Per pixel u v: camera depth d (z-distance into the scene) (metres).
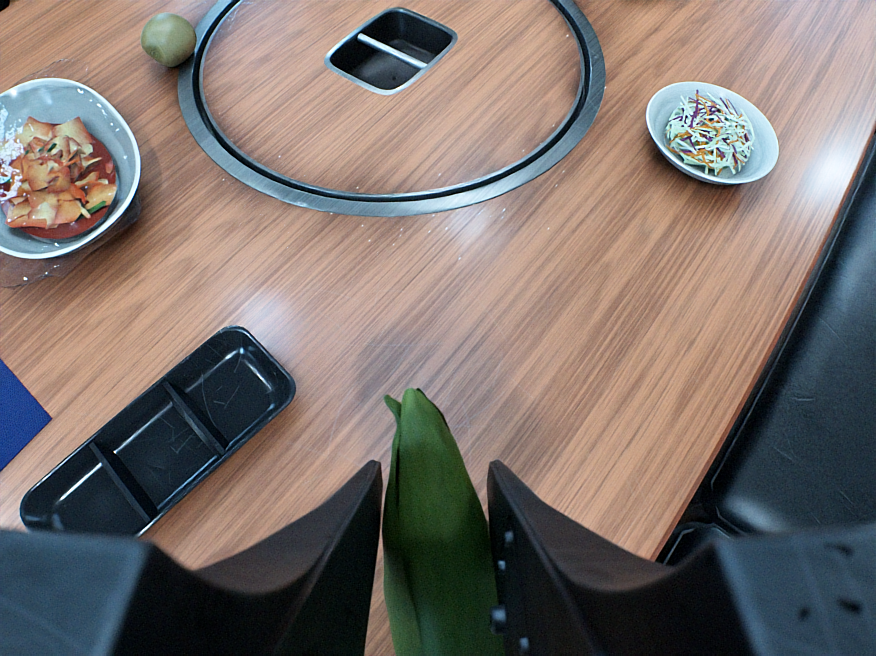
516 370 0.394
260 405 0.372
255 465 0.361
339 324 0.405
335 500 0.109
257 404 0.372
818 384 0.696
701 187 0.470
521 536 0.099
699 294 0.424
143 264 0.423
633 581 0.065
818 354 0.715
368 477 0.127
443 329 0.406
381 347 0.399
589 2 0.577
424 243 0.437
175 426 0.363
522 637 0.100
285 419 0.374
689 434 0.377
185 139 0.478
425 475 0.130
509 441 0.372
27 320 0.400
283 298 0.413
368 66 0.575
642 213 0.456
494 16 0.561
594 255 0.436
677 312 0.417
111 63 0.522
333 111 0.496
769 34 0.571
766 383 0.717
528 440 0.373
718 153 0.457
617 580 0.066
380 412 0.378
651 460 0.369
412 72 0.573
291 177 0.462
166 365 0.388
